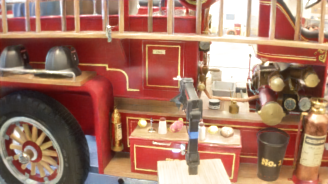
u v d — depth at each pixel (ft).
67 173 8.473
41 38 8.380
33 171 9.029
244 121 8.083
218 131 7.948
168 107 8.806
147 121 8.592
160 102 8.890
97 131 7.724
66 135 8.112
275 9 6.540
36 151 8.665
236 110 8.362
